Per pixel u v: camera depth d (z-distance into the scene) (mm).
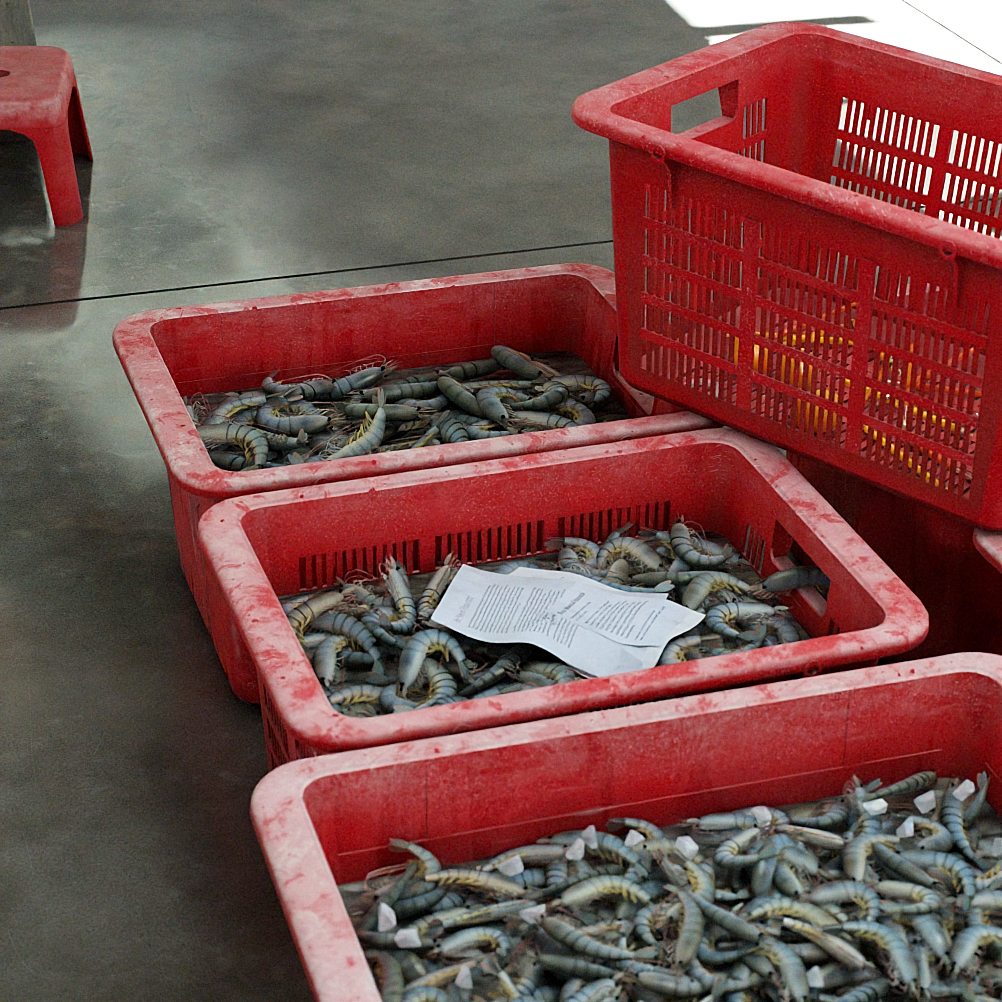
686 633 2202
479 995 1803
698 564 2321
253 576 2120
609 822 1973
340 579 2299
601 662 2150
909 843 1926
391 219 3680
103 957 2129
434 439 2520
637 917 1843
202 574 2537
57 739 2424
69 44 4368
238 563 2139
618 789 1966
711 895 1857
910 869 1878
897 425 2242
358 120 4065
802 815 2019
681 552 2325
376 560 2414
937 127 4137
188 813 2322
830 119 2592
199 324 2618
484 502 2326
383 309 2689
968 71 2464
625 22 4602
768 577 2267
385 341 2708
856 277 2634
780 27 2572
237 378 2662
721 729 1973
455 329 2732
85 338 3264
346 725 1920
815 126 2607
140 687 2513
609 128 2293
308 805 1860
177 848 2272
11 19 3959
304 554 2279
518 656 2158
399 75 4280
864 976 1810
